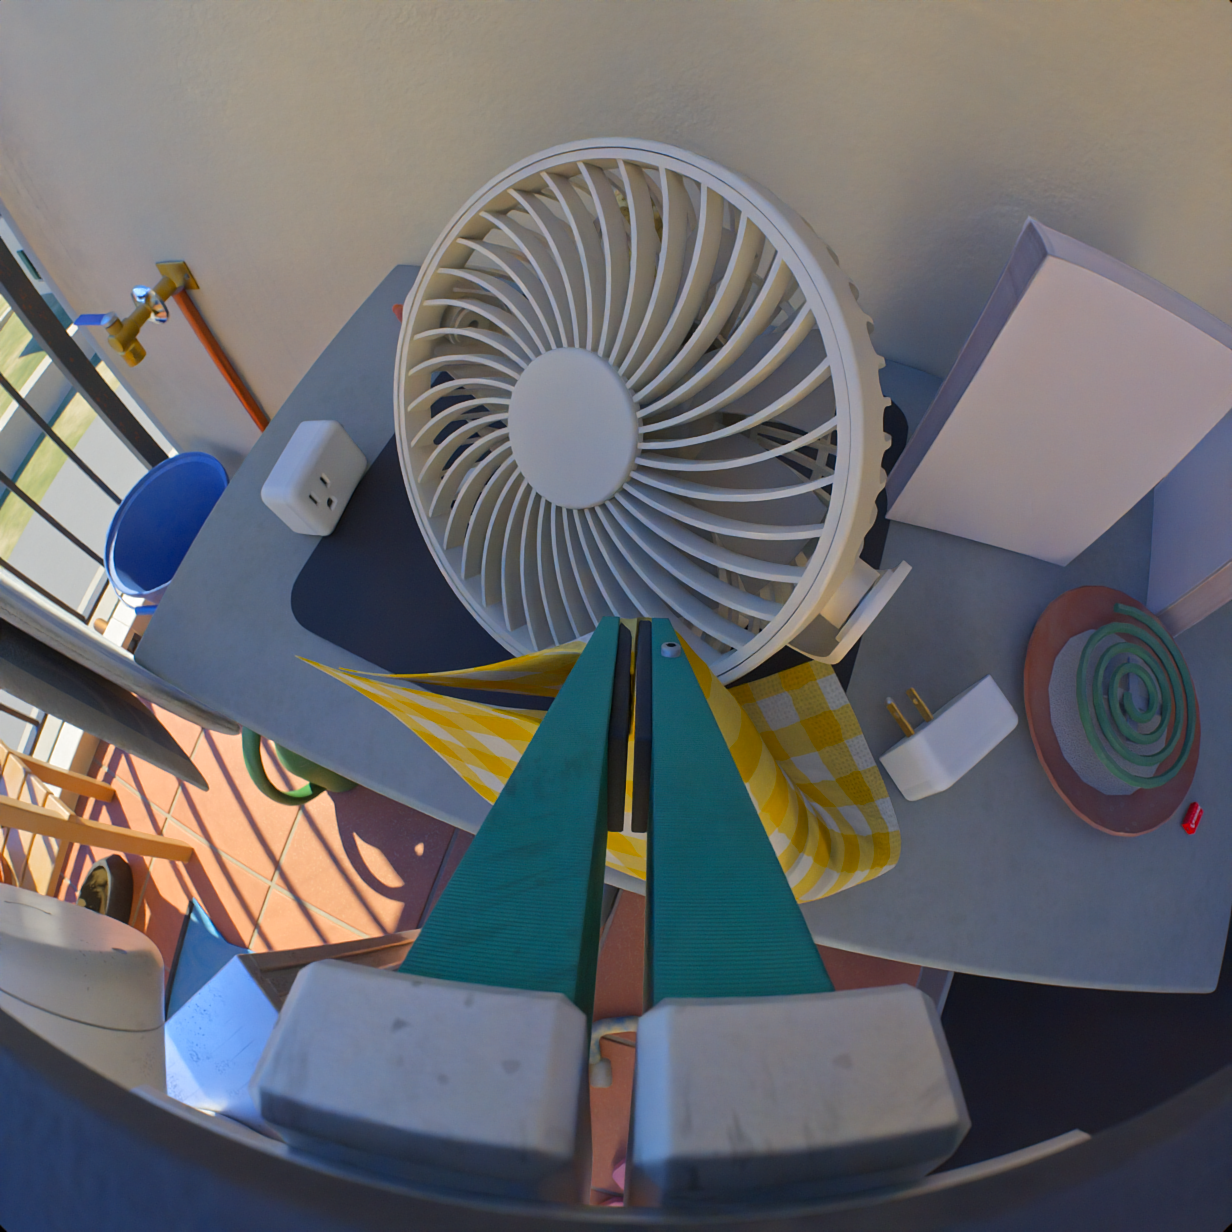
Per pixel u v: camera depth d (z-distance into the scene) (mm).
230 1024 331
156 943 771
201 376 719
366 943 570
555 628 185
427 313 177
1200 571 255
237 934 789
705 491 142
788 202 318
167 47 255
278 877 830
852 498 118
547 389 154
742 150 296
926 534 333
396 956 606
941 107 224
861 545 148
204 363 686
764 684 296
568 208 134
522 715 111
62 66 244
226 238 464
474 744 184
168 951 767
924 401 375
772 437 358
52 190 403
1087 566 323
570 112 302
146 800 876
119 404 806
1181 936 225
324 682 307
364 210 411
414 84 297
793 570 138
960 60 194
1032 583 319
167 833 852
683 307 128
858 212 306
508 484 176
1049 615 294
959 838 265
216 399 767
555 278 148
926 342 371
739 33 227
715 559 144
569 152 126
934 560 326
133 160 370
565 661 121
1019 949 238
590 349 145
